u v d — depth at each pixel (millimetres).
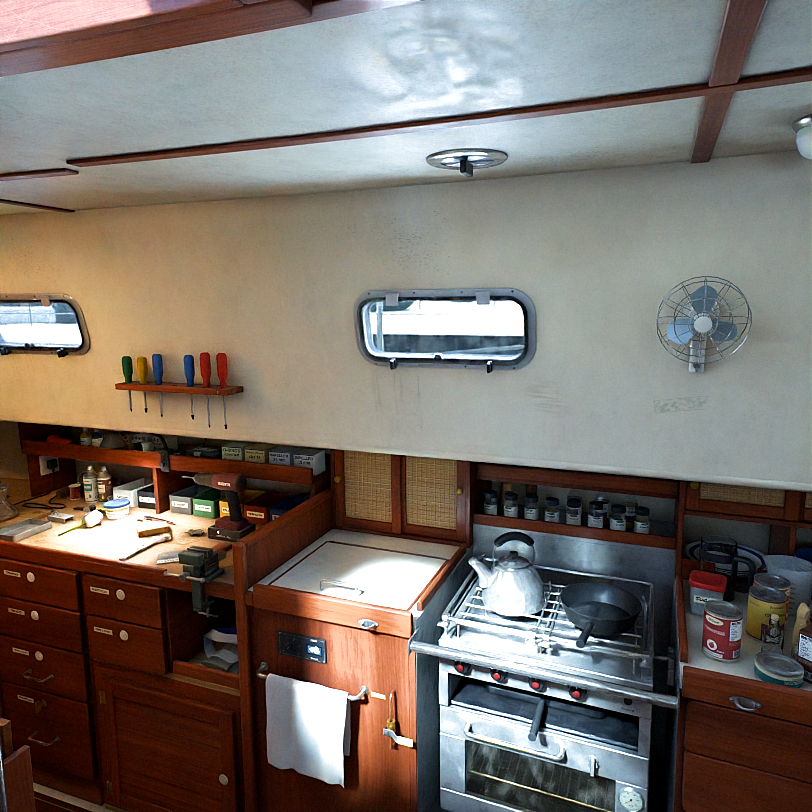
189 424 1960
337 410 1738
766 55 698
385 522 2114
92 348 1993
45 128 957
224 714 1869
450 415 1615
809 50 688
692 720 1331
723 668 1367
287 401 1790
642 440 1457
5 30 593
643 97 807
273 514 2260
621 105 837
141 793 2061
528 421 1543
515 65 705
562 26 608
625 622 1528
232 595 1807
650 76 751
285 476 2158
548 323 1439
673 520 2035
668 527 1989
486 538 2022
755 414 1349
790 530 1663
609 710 1576
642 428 1447
